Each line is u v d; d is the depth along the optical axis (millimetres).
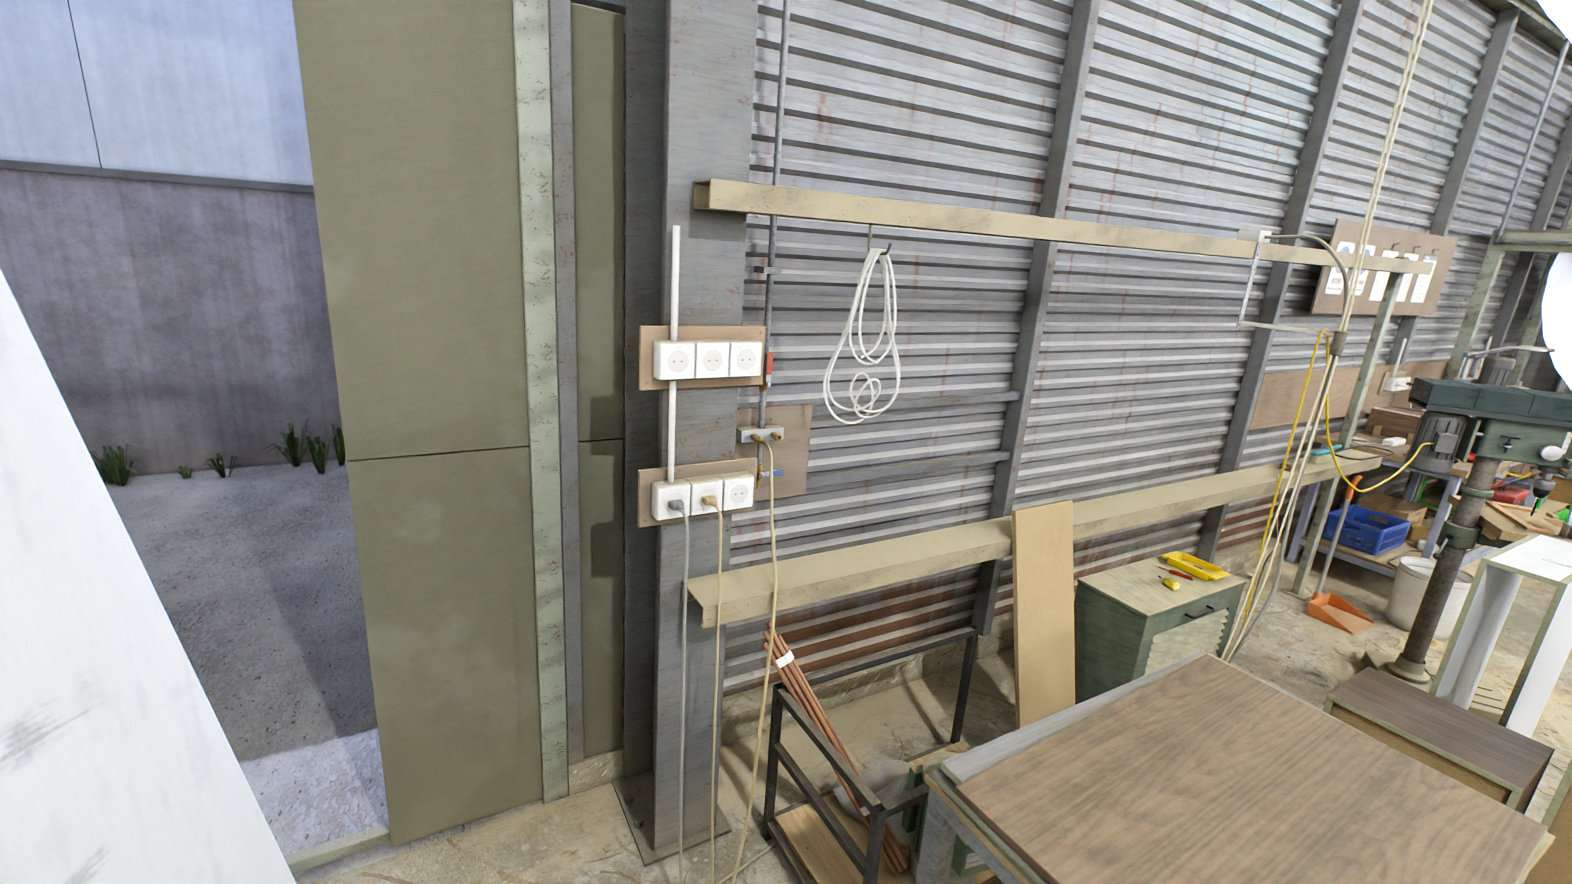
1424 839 1256
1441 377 4903
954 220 1756
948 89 2249
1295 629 3499
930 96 2225
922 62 2175
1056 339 2862
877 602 2766
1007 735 1481
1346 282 2276
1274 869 1170
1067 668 2304
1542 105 4350
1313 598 3727
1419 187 4129
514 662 1953
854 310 1647
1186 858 1180
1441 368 4855
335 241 1473
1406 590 3547
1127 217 2867
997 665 3015
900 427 2562
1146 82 2673
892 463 2594
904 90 2171
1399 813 1314
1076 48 2386
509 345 1708
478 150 1558
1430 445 2805
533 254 1668
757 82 1929
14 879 1038
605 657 2098
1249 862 1181
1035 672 2224
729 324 1630
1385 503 4360
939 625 2970
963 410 2672
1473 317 4744
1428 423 2813
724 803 2176
